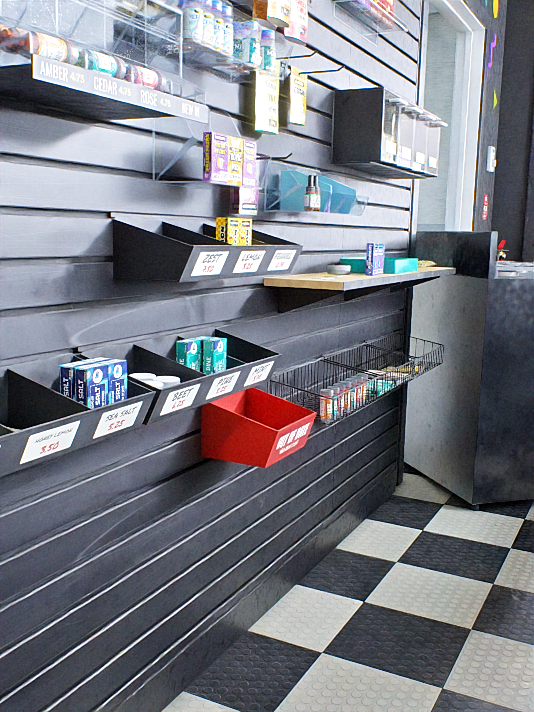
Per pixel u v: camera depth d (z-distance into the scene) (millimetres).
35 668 1254
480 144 3852
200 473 1670
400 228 2835
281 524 2086
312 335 2154
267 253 1502
